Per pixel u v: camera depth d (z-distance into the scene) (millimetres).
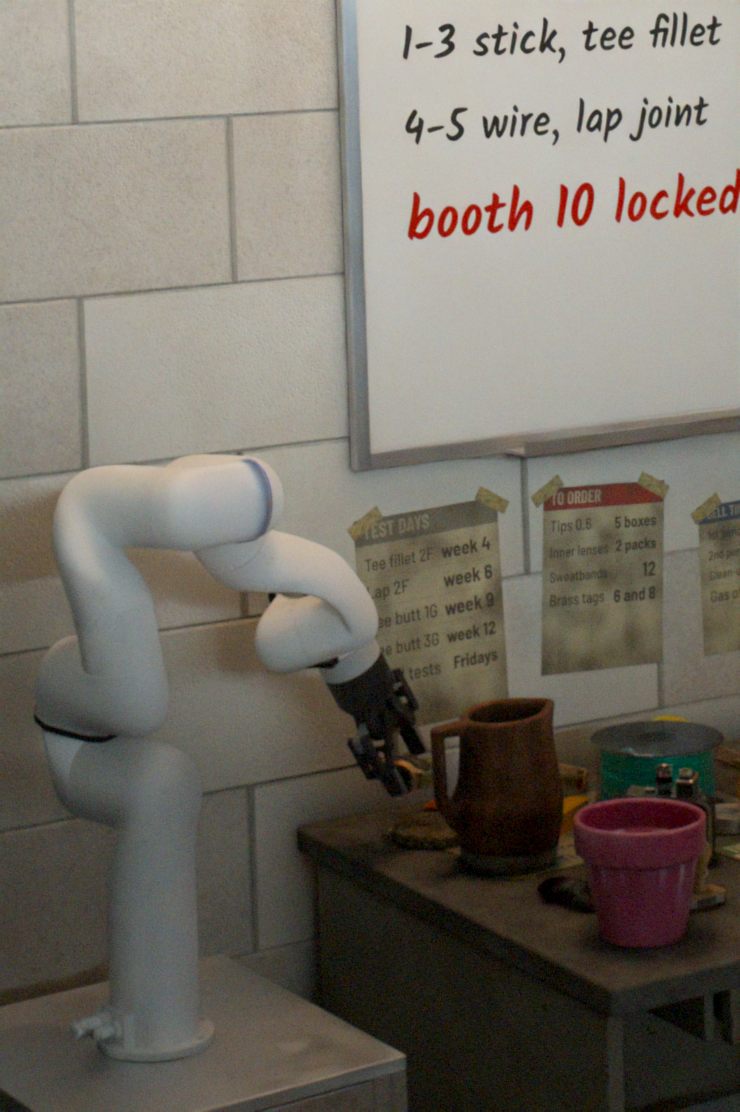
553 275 3718
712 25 3849
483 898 3212
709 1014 3031
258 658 3511
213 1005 3146
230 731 3492
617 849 3006
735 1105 3868
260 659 3265
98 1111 2856
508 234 3684
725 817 3420
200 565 3474
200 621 3473
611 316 3763
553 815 3299
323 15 3565
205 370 3479
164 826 2995
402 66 3608
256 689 3510
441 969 3249
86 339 3401
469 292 3654
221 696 3486
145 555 3437
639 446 3798
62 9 3390
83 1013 3134
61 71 3389
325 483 3561
